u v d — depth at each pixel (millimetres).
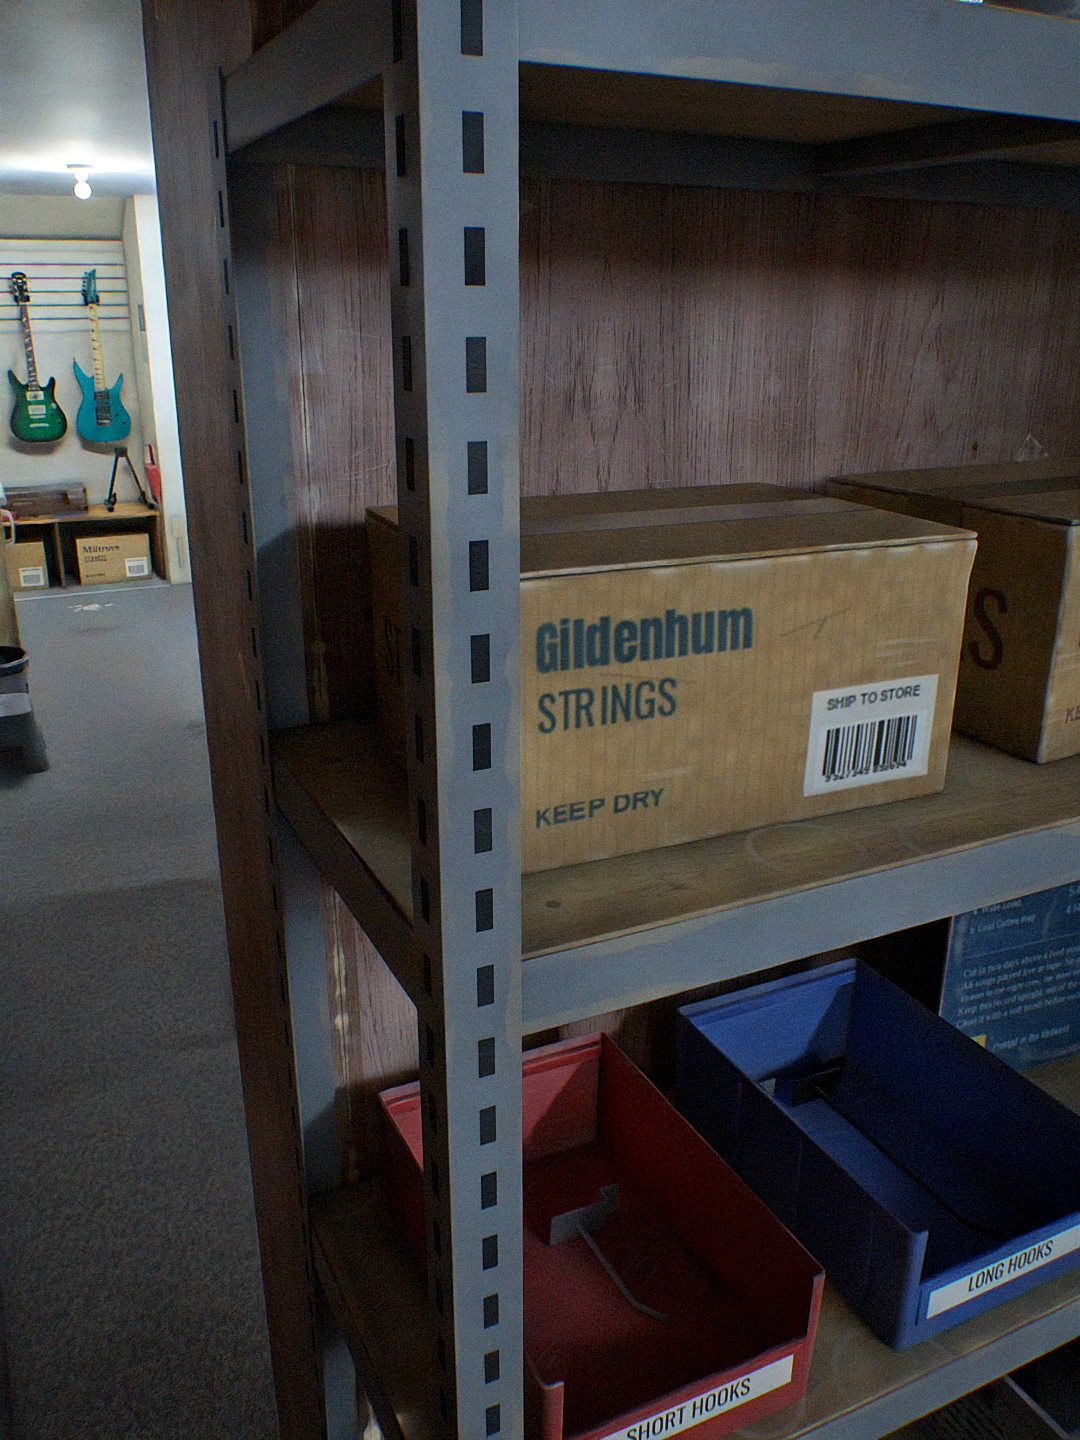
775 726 649
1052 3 763
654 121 768
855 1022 1113
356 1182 976
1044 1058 1122
